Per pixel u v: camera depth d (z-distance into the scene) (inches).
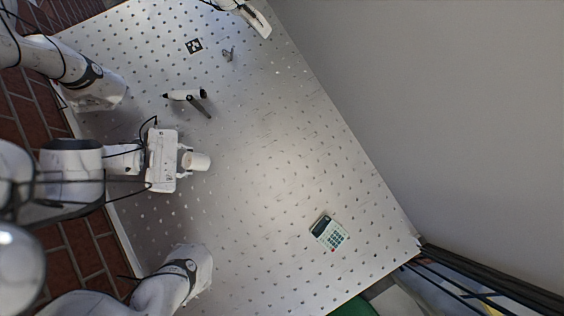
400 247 26.23
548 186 11.00
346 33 19.12
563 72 8.48
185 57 30.19
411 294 49.72
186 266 20.95
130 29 30.84
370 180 27.56
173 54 30.25
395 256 26.05
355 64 20.26
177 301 17.71
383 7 14.31
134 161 20.04
